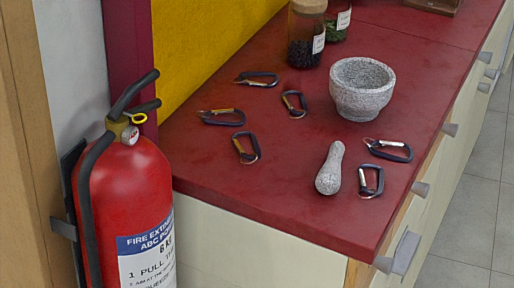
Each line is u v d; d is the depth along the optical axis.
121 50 1.118
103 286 1.163
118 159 1.059
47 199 1.095
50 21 0.997
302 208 1.166
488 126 2.916
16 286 1.201
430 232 2.090
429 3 1.714
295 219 1.146
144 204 1.066
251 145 1.289
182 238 1.294
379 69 1.372
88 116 1.150
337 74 1.367
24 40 0.942
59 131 1.091
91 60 1.112
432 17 1.694
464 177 2.660
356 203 1.181
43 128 1.034
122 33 1.098
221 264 1.283
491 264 2.325
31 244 1.110
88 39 1.088
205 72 1.430
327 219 1.148
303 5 1.407
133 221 1.075
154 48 1.224
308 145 1.295
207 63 1.426
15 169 1.023
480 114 2.475
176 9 1.252
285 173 1.232
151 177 1.070
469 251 2.366
